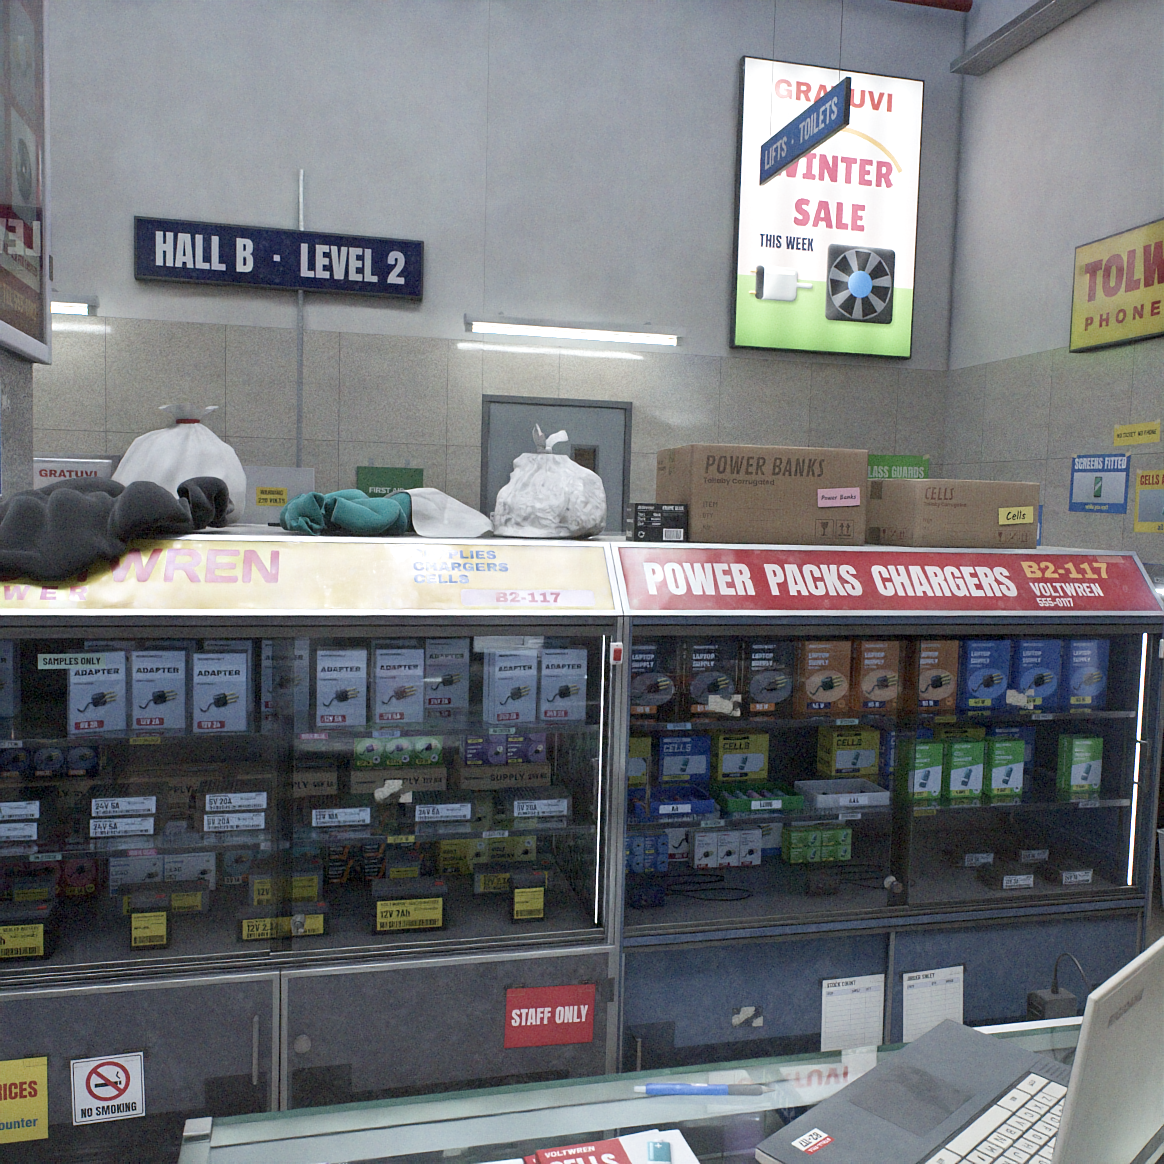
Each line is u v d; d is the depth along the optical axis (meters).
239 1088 1.950
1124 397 5.236
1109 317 5.258
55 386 5.478
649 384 6.249
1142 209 5.134
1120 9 5.290
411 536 2.252
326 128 5.706
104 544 1.901
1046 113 5.824
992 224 6.285
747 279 6.285
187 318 5.607
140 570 1.919
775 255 6.317
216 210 5.603
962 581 2.326
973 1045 1.049
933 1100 0.948
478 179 5.921
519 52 5.924
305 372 5.773
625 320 6.185
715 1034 2.221
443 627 1.996
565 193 6.045
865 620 2.210
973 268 6.465
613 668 2.084
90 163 5.440
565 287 6.085
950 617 2.258
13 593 1.839
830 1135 0.891
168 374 5.605
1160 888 4.221
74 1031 1.872
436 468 5.983
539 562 2.117
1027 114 5.982
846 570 2.275
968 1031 1.077
